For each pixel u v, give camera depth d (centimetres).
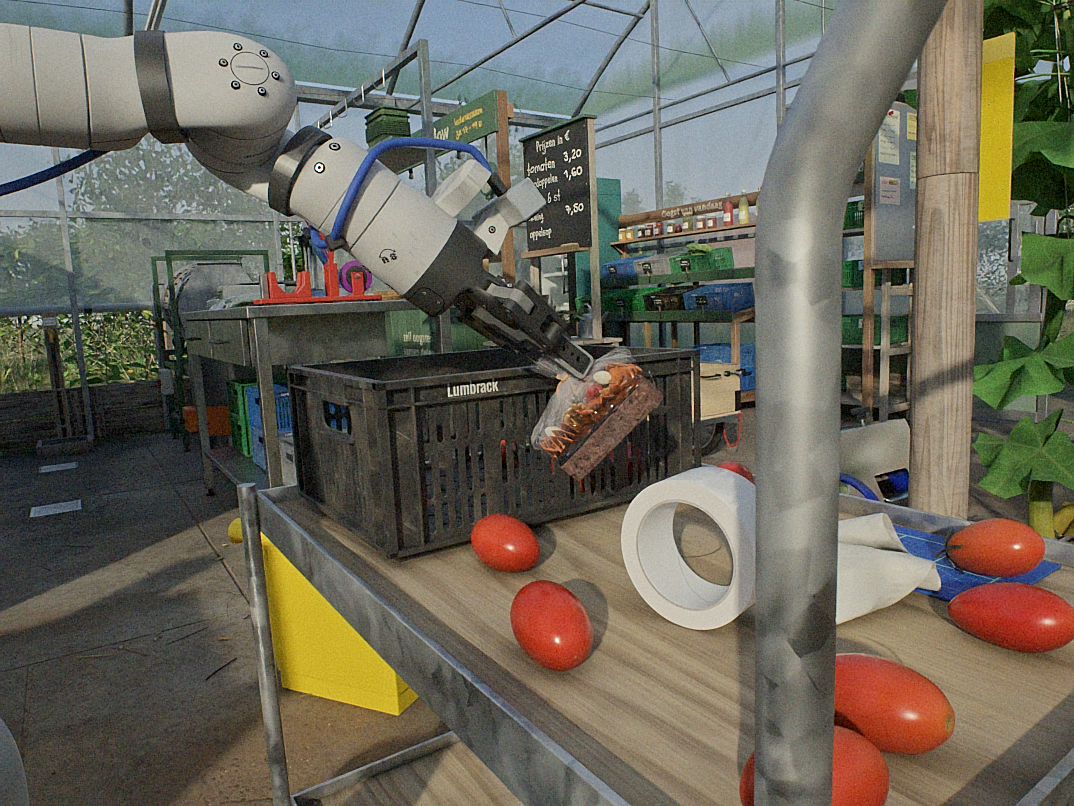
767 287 18.3
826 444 18.3
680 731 38.2
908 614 50.5
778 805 20.0
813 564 18.7
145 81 43.4
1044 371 121.1
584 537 70.6
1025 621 42.8
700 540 68.2
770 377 18.5
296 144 50.4
